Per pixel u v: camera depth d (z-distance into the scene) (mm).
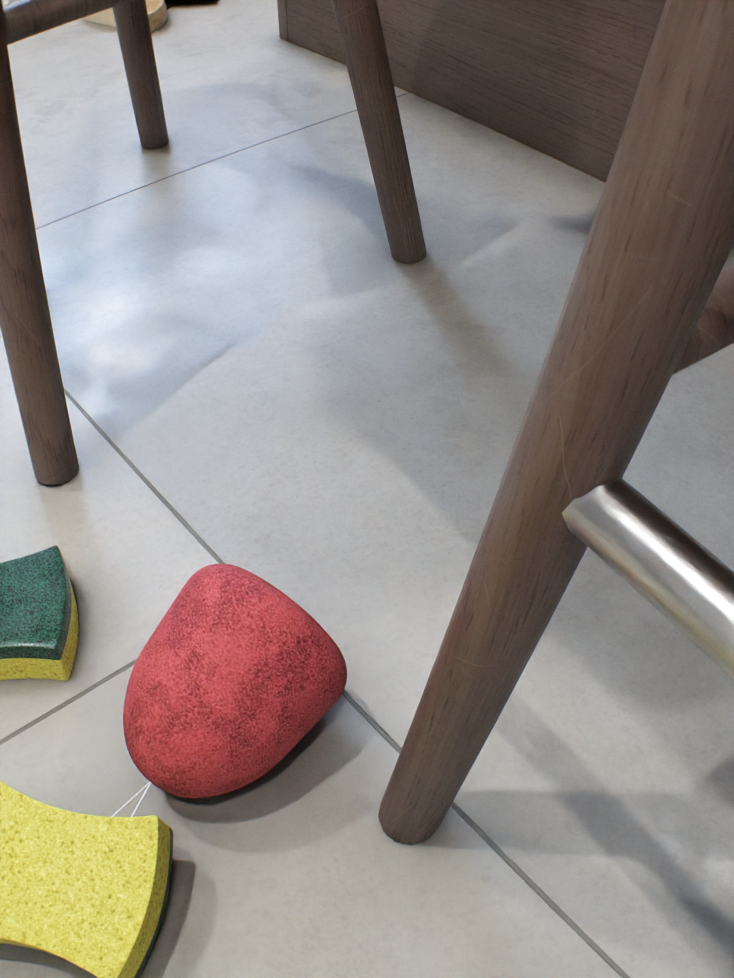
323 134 925
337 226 796
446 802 394
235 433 616
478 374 653
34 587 493
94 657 495
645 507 251
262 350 676
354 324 696
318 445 606
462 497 572
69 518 566
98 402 641
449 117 950
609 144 821
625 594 518
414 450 601
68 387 653
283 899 403
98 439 615
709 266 207
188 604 416
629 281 212
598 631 501
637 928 389
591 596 518
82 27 1203
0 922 365
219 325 699
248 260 761
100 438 615
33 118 987
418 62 962
